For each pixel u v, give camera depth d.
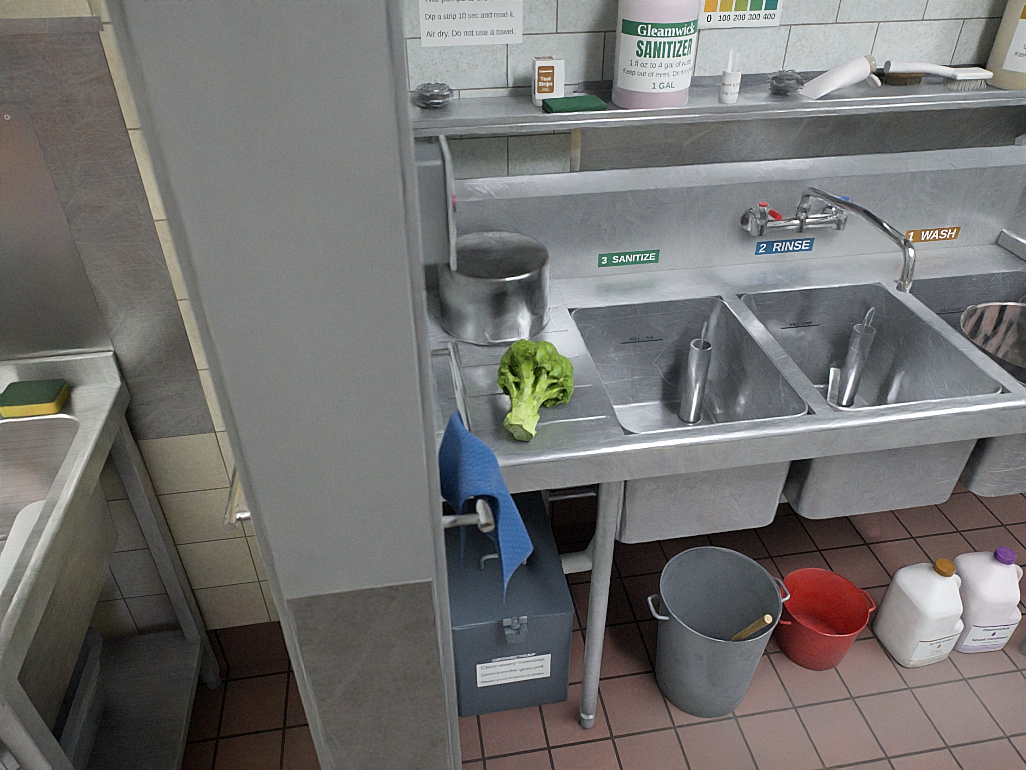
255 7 0.454
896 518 2.352
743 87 1.615
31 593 1.009
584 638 1.998
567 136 1.639
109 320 1.343
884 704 1.844
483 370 1.489
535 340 1.579
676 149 1.697
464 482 0.847
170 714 1.611
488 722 1.807
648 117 1.440
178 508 1.612
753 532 2.305
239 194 0.516
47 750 1.033
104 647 1.746
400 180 0.531
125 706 1.626
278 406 0.620
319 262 0.554
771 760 1.732
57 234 1.241
